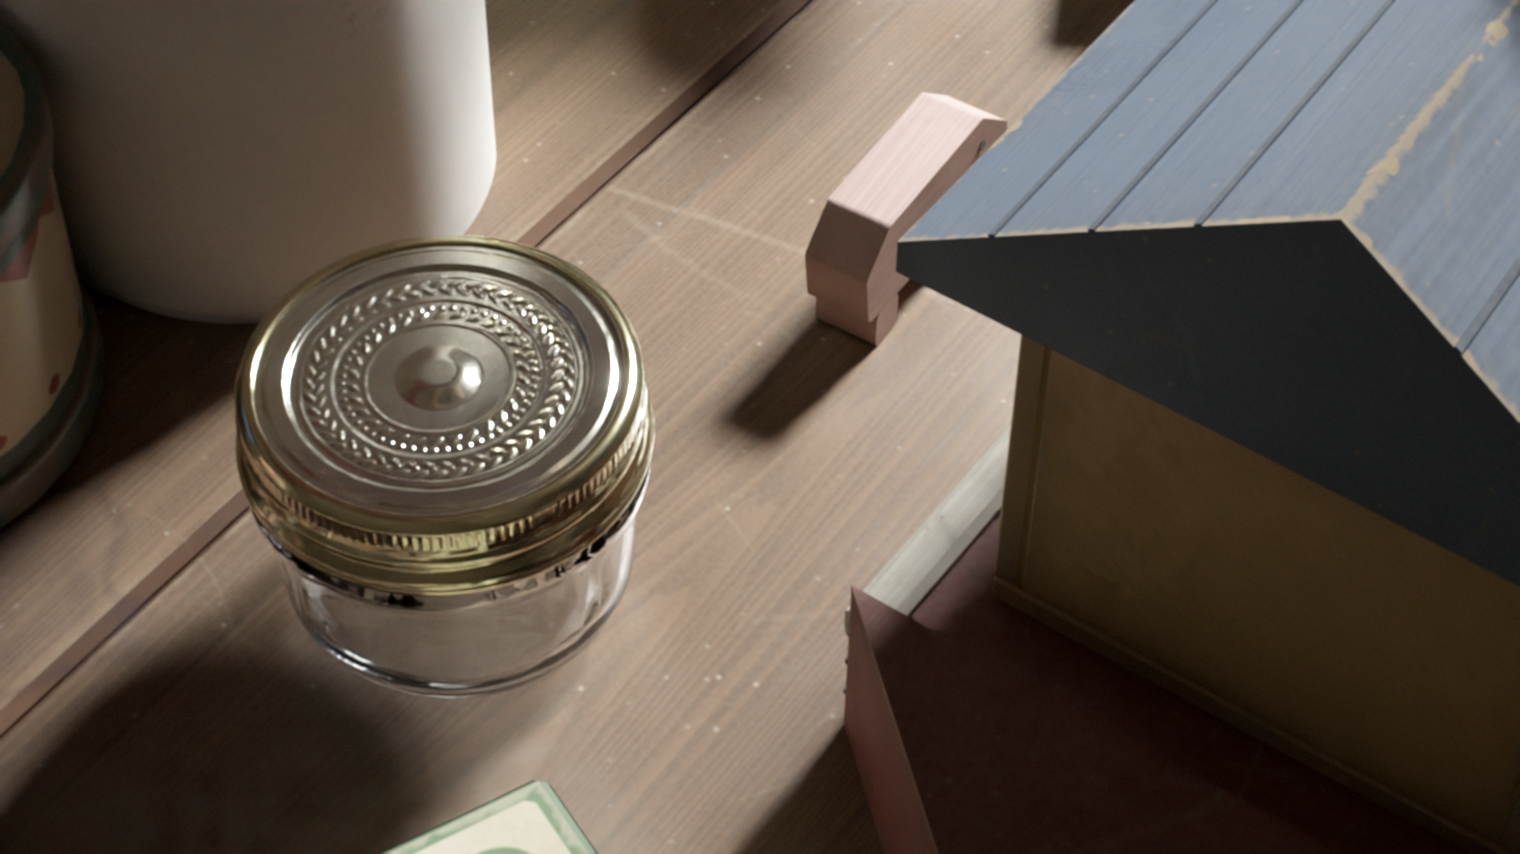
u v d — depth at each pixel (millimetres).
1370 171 454
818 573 646
